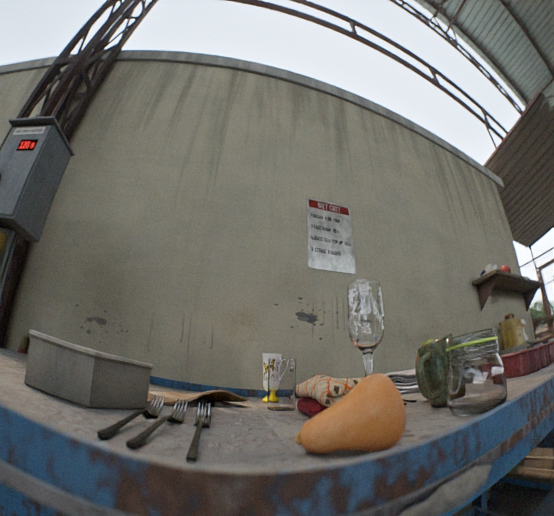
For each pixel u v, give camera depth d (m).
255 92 1.569
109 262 0.968
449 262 1.524
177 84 1.435
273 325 1.081
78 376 0.232
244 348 1.016
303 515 0.097
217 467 0.100
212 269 1.093
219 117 1.410
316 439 0.208
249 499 0.095
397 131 1.872
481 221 1.859
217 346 0.989
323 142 1.553
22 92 1.103
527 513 0.697
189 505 0.087
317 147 1.522
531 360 0.476
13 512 0.096
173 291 1.014
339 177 1.480
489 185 2.189
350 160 1.563
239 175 1.298
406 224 1.511
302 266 1.212
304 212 1.322
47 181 0.601
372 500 0.106
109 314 0.898
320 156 1.500
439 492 0.107
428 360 0.413
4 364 0.234
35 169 0.530
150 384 0.776
